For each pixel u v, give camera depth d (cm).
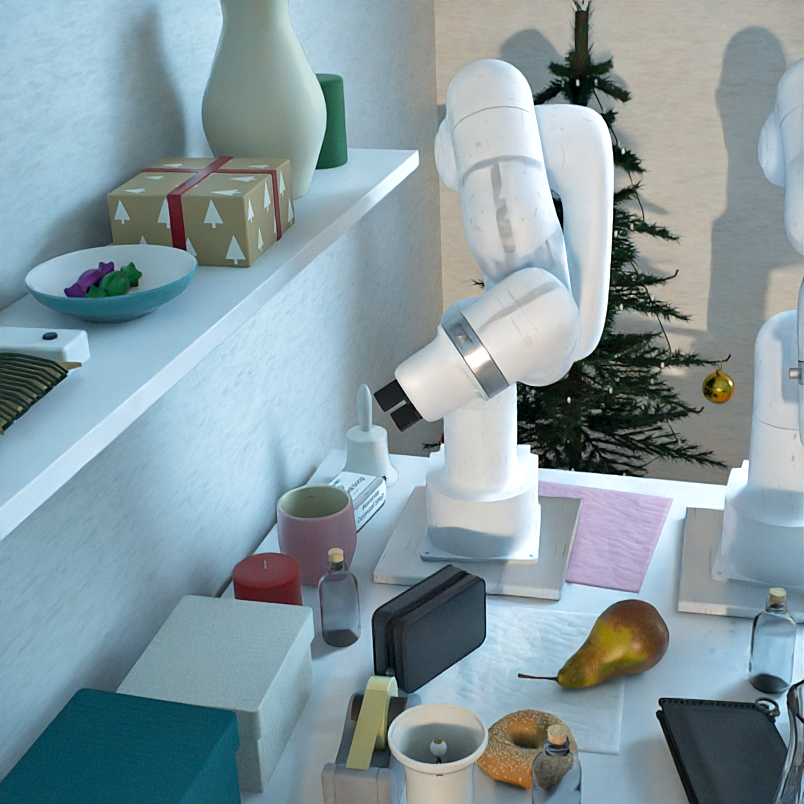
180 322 95.5
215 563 143.1
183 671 112.4
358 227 181.5
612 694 121.5
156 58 120.6
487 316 108.2
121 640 123.2
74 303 92.3
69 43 106.1
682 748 109.3
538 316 107.2
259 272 105.5
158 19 120.4
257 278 104.1
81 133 109.0
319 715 120.4
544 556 142.0
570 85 174.7
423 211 213.3
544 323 107.2
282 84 119.0
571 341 110.2
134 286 100.8
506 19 207.2
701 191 209.5
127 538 122.7
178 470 132.2
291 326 159.6
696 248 213.5
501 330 107.5
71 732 99.8
